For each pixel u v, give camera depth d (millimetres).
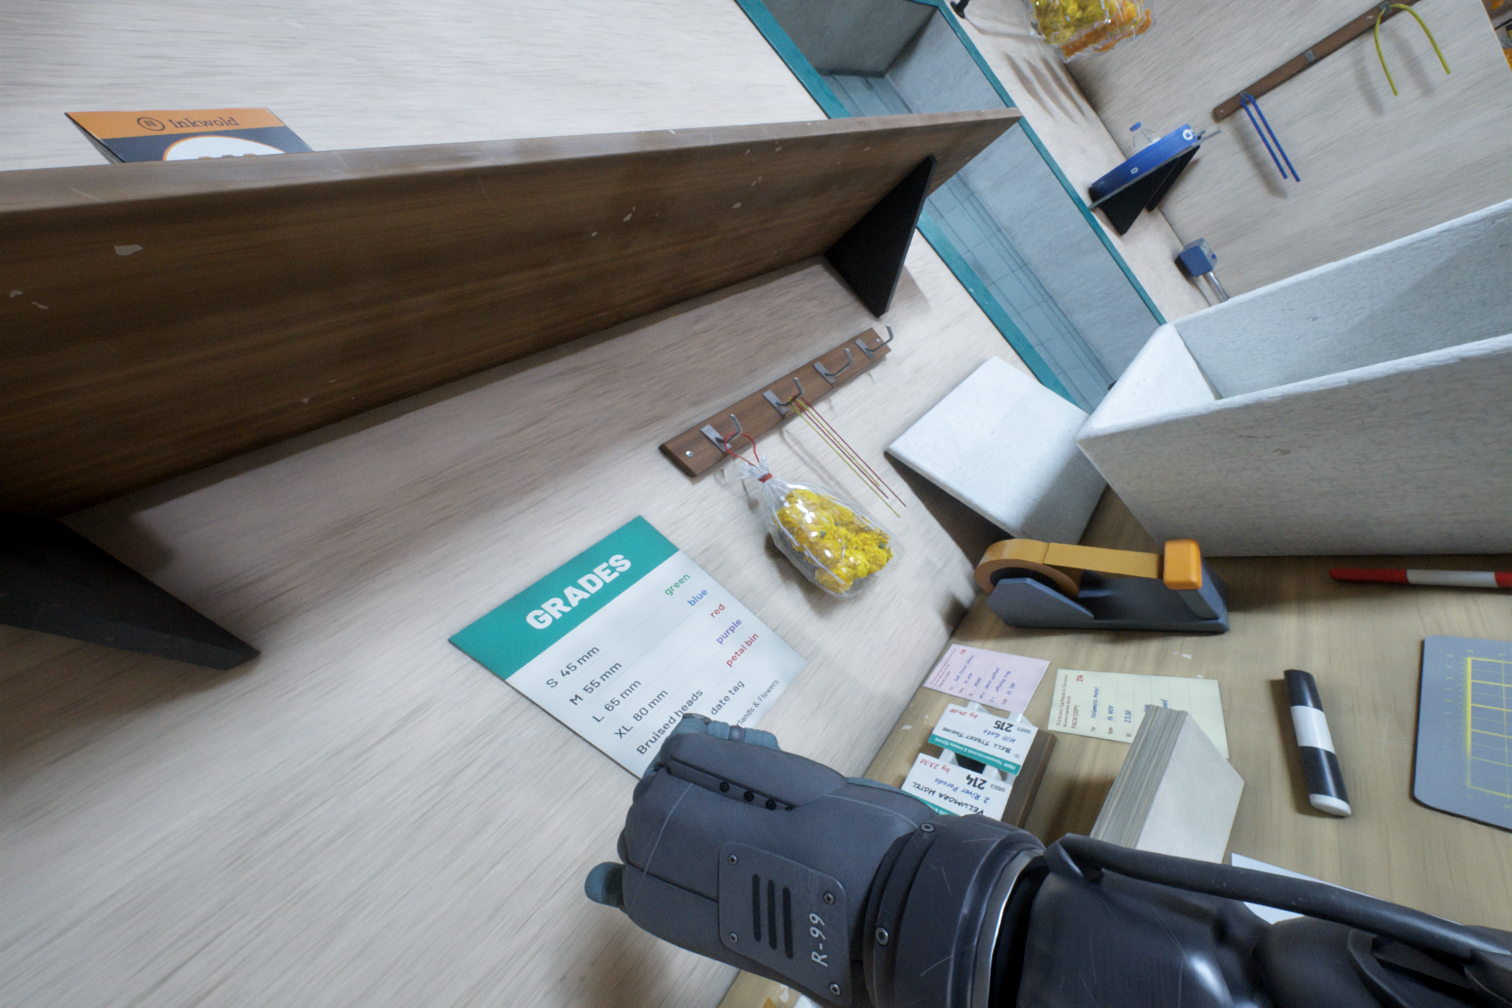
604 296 431
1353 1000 68
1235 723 376
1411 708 327
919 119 473
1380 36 1519
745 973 404
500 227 263
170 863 276
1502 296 519
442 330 331
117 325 190
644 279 446
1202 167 1939
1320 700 360
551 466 449
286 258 205
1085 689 472
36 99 337
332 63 449
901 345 797
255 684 312
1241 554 513
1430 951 68
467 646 372
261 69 416
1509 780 273
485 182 227
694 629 470
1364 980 70
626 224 335
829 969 115
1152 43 1781
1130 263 1633
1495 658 325
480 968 329
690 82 707
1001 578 579
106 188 150
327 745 322
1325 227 1872
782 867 129
